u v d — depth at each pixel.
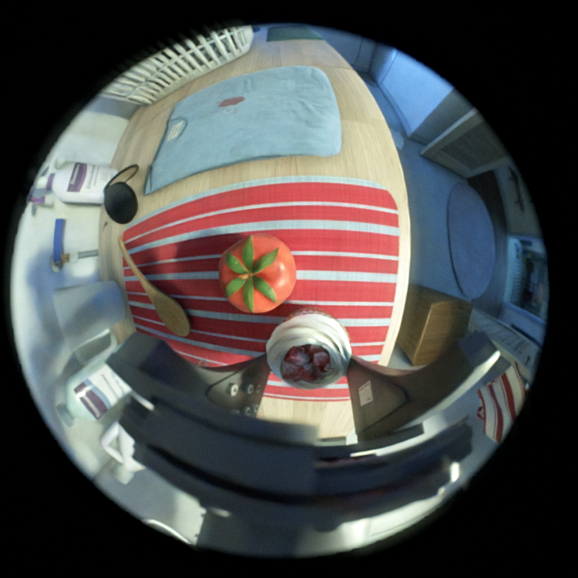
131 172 0.120
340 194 0.109
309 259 0.128
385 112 0.501
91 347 0.186
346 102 0.073
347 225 0.115
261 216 0.125
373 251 0.116
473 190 0.445
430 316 0.444
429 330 0.456
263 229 0.128
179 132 0.107
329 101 0.071
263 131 0.092
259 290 0.094
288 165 0.112
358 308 0.130
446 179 0.566
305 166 0.110
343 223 0.115
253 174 0.119
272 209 0.122
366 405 0.064
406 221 0.105
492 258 0.540
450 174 0.525
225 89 0.074
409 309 0.601
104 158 0.117
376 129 0.081
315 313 0.110
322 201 0.114
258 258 0.093
